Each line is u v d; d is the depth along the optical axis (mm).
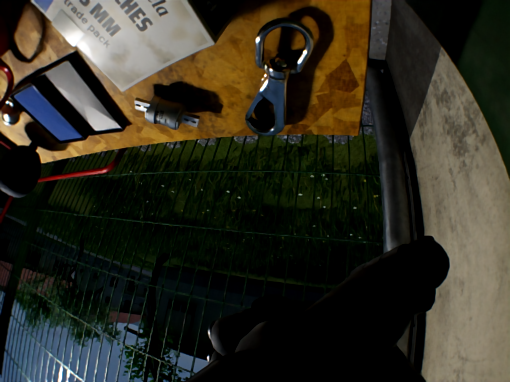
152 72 123
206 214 2764
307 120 205
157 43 103
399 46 543
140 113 227
